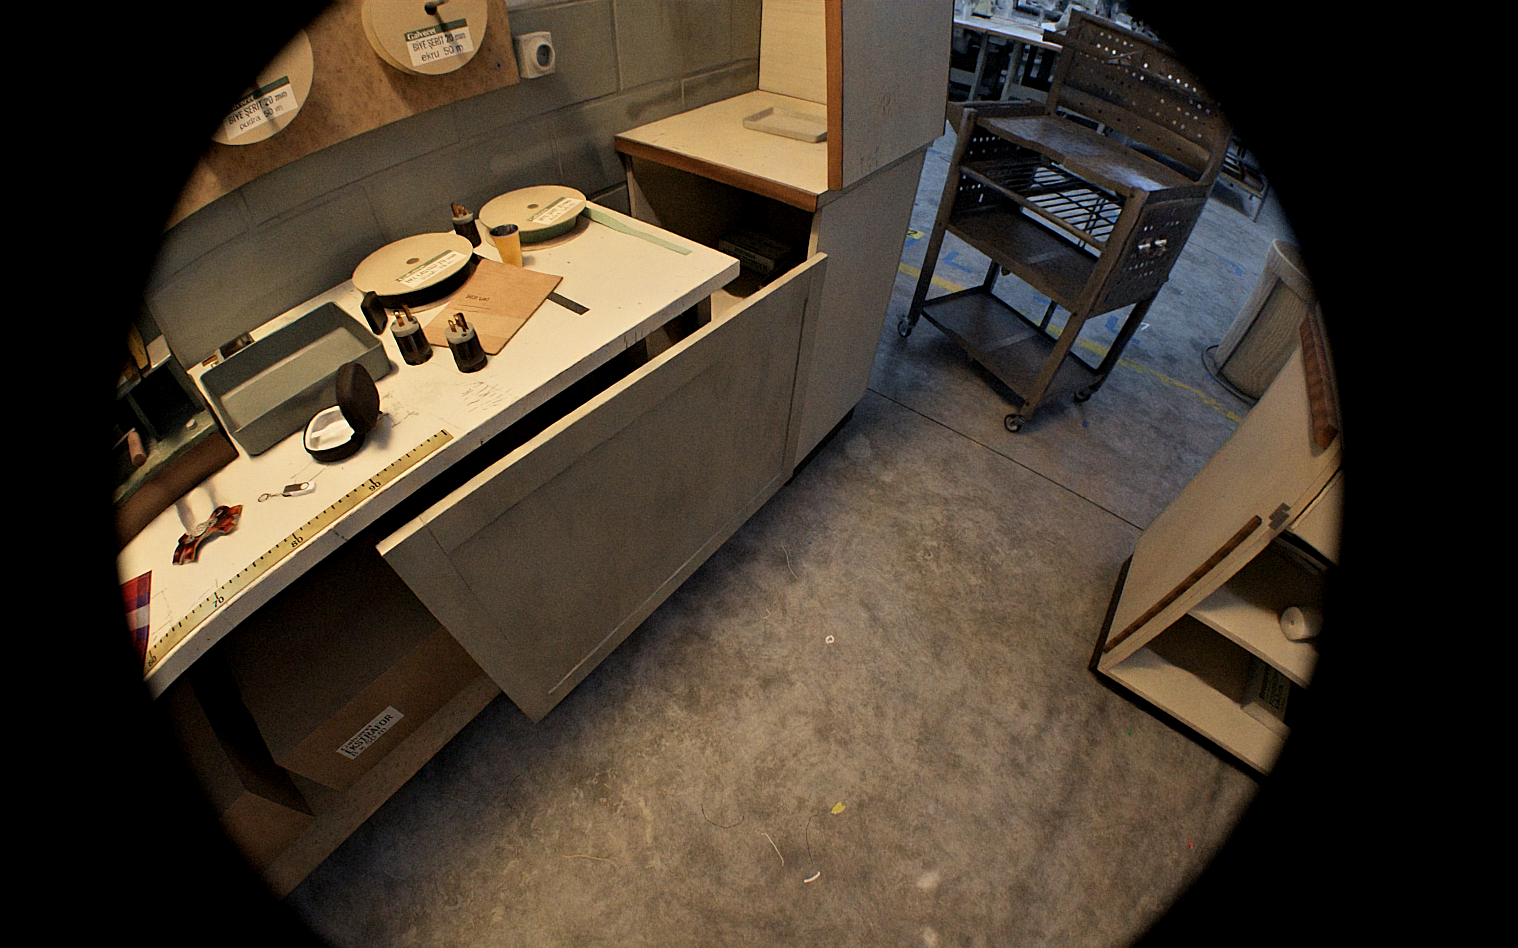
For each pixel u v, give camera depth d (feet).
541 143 3.441
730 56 4.323
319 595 3.149
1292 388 2.949
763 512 5.368
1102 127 12.904
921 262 8.712
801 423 4.876
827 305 4.045
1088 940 3.025
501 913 3.199
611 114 3.745
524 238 3.071
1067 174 5.592
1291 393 2.939
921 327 7.487
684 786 3.776
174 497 1.828
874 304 4.868
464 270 2.790
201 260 2.220
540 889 3.311
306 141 2.300
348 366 1.902
